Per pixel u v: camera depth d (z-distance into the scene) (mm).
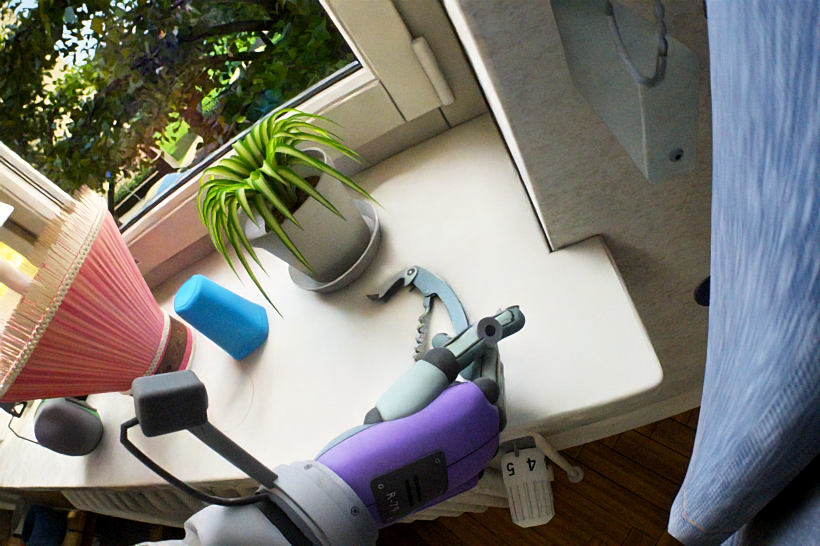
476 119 479
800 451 55
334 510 148
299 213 341
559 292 304
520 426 264
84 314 330
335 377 364
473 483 219
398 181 482
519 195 378
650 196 288
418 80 420
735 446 66
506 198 384
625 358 252
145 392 118
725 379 81
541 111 227
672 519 96
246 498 146
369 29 369
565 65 203
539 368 280
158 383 125
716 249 88
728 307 80
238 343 427
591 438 901
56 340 304
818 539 52
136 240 565
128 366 408
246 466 148
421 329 349
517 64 202
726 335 82
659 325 471
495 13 179
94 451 509
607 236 323
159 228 551
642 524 764
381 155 523
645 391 237
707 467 79
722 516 75
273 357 419
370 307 391
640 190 283
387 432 183
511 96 218
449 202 419
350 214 400
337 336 391
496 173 410
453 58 422
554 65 203
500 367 255
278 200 308
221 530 127
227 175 364
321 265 402
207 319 393
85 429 476
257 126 378
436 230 406
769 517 79
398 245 420
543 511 348
